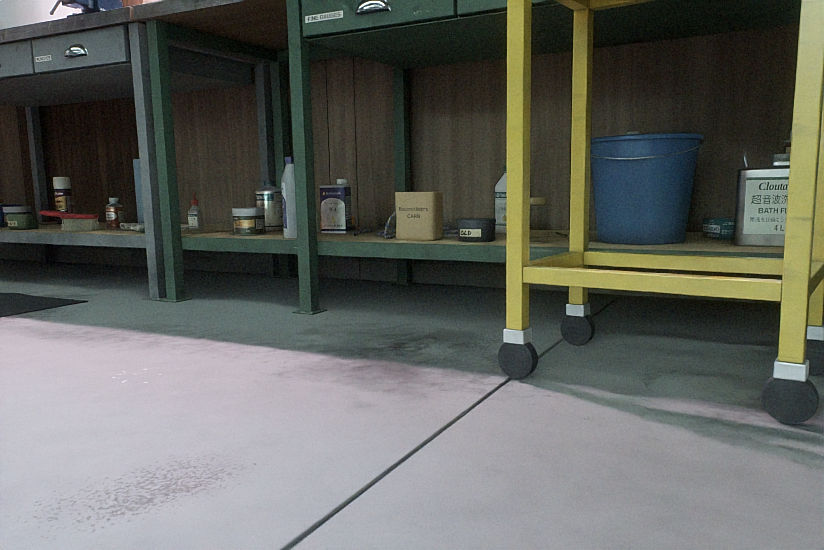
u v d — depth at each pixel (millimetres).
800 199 936
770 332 1566
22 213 2828
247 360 1396
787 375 970
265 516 738
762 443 917
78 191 3217
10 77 2412
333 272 2596
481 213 2281
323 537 691
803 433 951
